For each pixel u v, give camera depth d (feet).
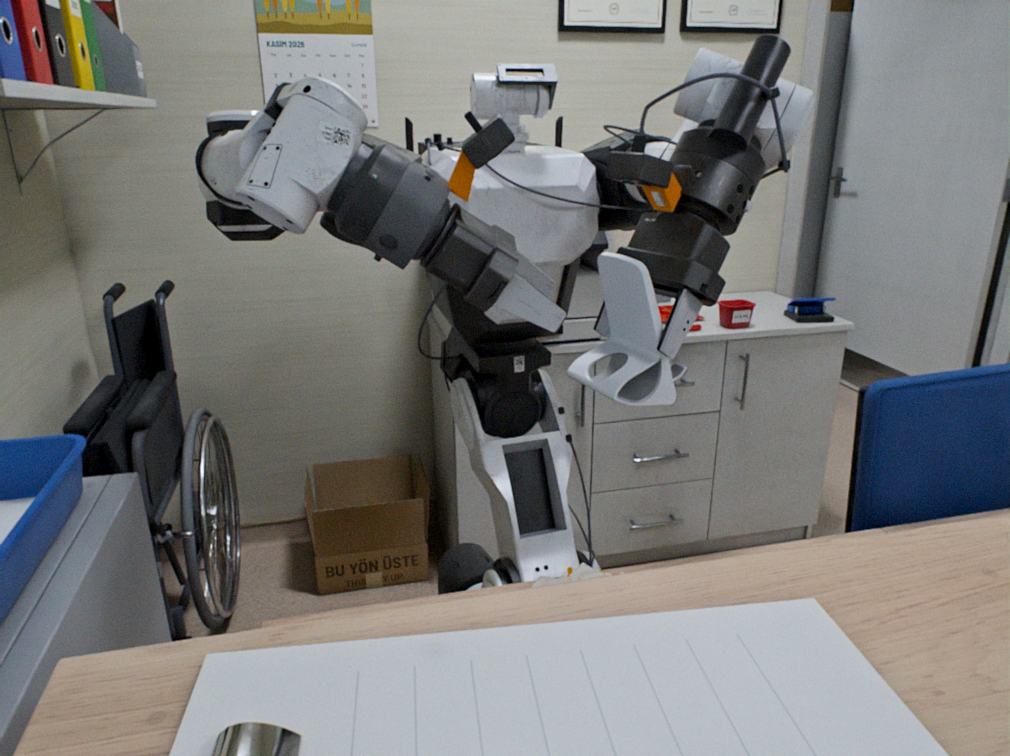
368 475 7.681
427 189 2.010
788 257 8.178
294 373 7.334
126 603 1.921
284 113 1.975
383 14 6.456
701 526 7.378
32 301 5.545
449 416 6.617
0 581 1.455
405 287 7.311
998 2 8.980
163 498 5.522
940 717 0.985
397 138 6.828
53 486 1.709
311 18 6.322
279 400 7.390
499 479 3.893
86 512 1.910
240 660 1.079
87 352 6.659
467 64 6.757
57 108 5.373
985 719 0.981
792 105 2.202
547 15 6.780
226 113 2.599
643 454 6.925
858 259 11.792
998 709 0.998
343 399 7.545
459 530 6.725
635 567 3.241
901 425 3.553
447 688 1.024
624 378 2.198
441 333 6.702
